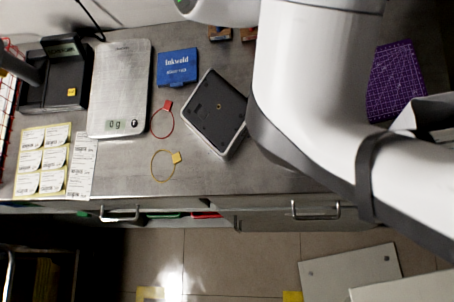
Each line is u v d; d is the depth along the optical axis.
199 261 1.586
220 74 0.791
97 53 0.859
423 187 0.151
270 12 0.232
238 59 0.791
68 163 0.817
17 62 0.794
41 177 0.820
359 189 0.185
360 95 0.237
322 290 1.436
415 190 0.154
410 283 0.608
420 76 0.690
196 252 1.599
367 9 0.210
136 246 1.668
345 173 0.196
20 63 0.803
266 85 0.245
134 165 0.779
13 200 0.827
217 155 0.723
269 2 0.232
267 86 0.244
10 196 0.829
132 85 0.813
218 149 0.713
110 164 0.793
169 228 1.655
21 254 1.509
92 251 1.570
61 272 1.448
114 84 0.824
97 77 0.840
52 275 1.379
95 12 0.835
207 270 1.568
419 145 0.181
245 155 0.730
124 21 0.866
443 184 0.142
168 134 0.780
